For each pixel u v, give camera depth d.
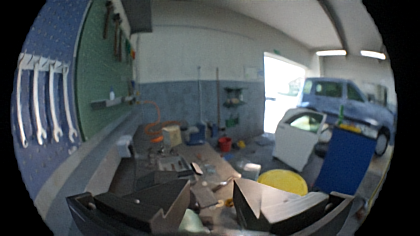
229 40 2.440
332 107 1.764
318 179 0.875
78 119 0.311
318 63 3.524
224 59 2.477
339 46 2.124
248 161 2.065
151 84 2.071
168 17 1.905
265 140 2.803
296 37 3.082
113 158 0.432
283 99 5.824
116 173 0.501
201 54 2.290
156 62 2.028
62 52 0.158
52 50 0.103
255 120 3.058
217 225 0.274
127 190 0.400
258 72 2.851
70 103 0.250
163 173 0.235
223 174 0.550
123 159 0.652
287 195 0.052
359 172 0.318
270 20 2.482
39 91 0.083
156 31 1.897
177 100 2.290
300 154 1.496
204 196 0.270
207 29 2.227
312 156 1.740
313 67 3.846
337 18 0.910
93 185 0.217
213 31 2.279
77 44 0.249
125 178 0.478
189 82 2.311
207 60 2.355
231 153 2.425
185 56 2.192
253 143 2.791
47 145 0.108
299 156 1.498
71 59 0.223
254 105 2.962
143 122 2.128
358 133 0.443
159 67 2.065
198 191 0.290
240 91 2.617
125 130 0.695
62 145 0.181
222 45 2.406
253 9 2.126
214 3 2.047
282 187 0.697
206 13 2.141
